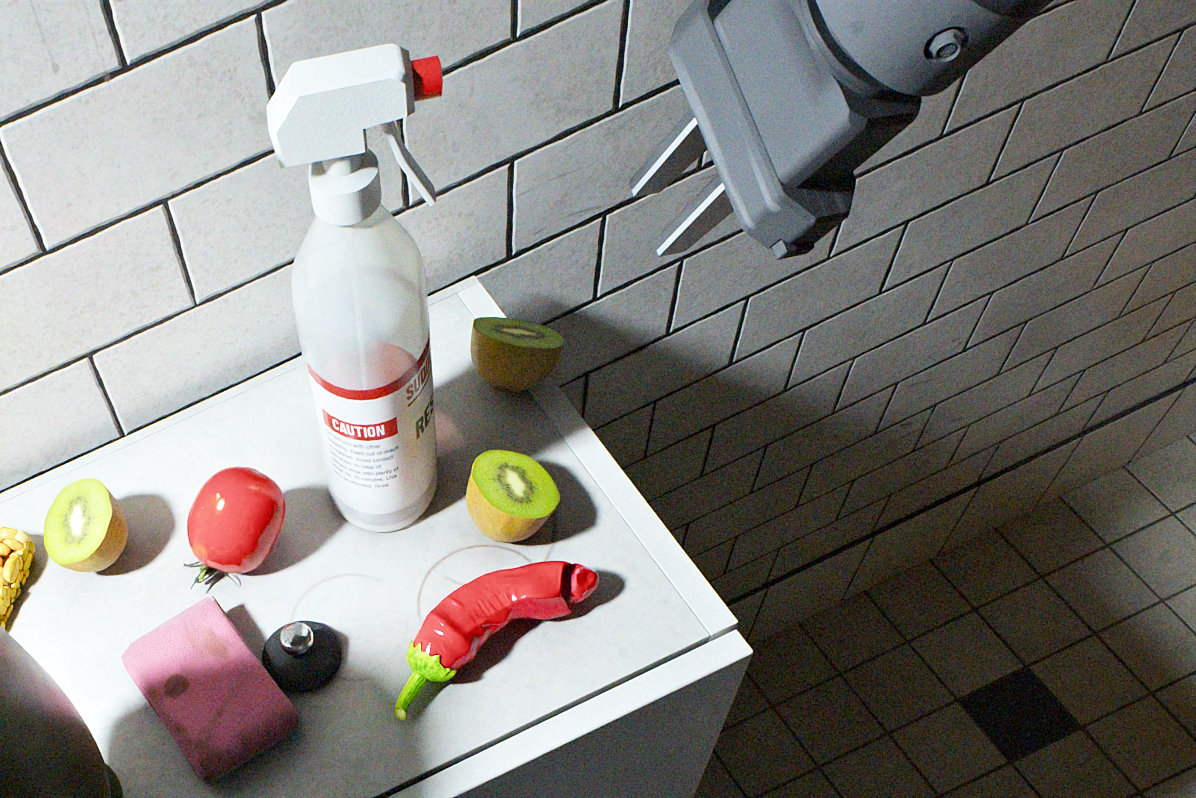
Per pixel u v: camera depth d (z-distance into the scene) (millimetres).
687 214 563
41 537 738
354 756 641
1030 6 424
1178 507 1553
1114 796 1408
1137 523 1552
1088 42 864
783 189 506
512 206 760
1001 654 1504
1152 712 1444
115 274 676
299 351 784
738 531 1280
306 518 713
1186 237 1161
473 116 691
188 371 758
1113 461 1558
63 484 753
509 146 720
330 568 695
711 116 520
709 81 515
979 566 1560
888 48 444
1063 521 1569
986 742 1459
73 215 634
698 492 1171
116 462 754
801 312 992
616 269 851
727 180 524
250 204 675
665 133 765
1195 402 1508
